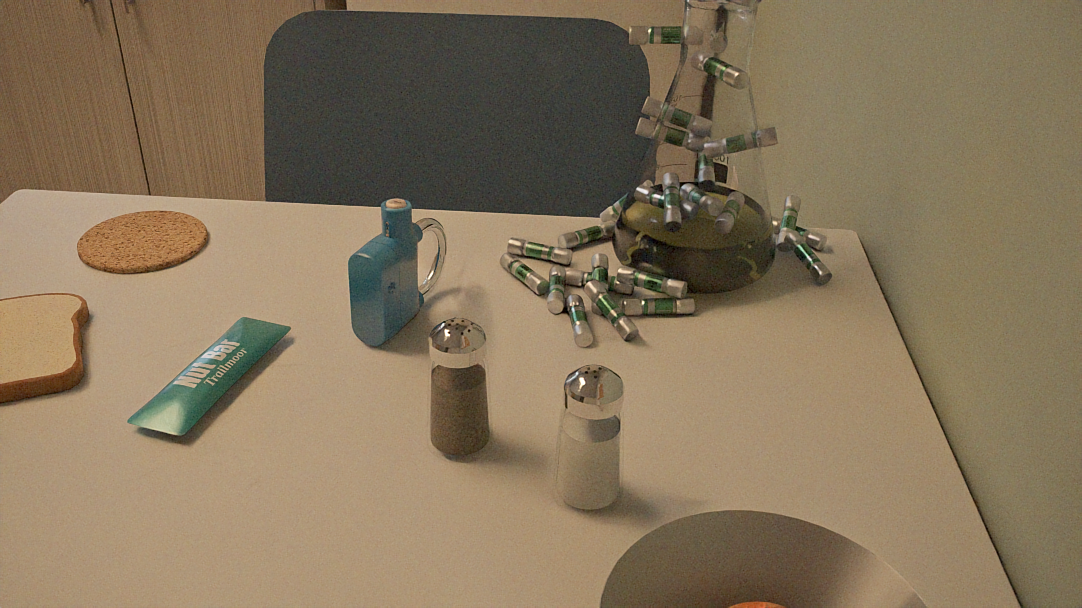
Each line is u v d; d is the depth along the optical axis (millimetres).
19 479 602
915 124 761
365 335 719
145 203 908
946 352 672
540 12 1826
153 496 591
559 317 762
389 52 1127
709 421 660
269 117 1147
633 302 759
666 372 705
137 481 601
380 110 1149
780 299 791
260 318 753
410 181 1178
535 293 791
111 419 650
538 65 1127
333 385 685
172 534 566
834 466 625
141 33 1990
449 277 809
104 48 2011
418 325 749
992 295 603
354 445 632
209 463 616
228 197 2164
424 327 747
